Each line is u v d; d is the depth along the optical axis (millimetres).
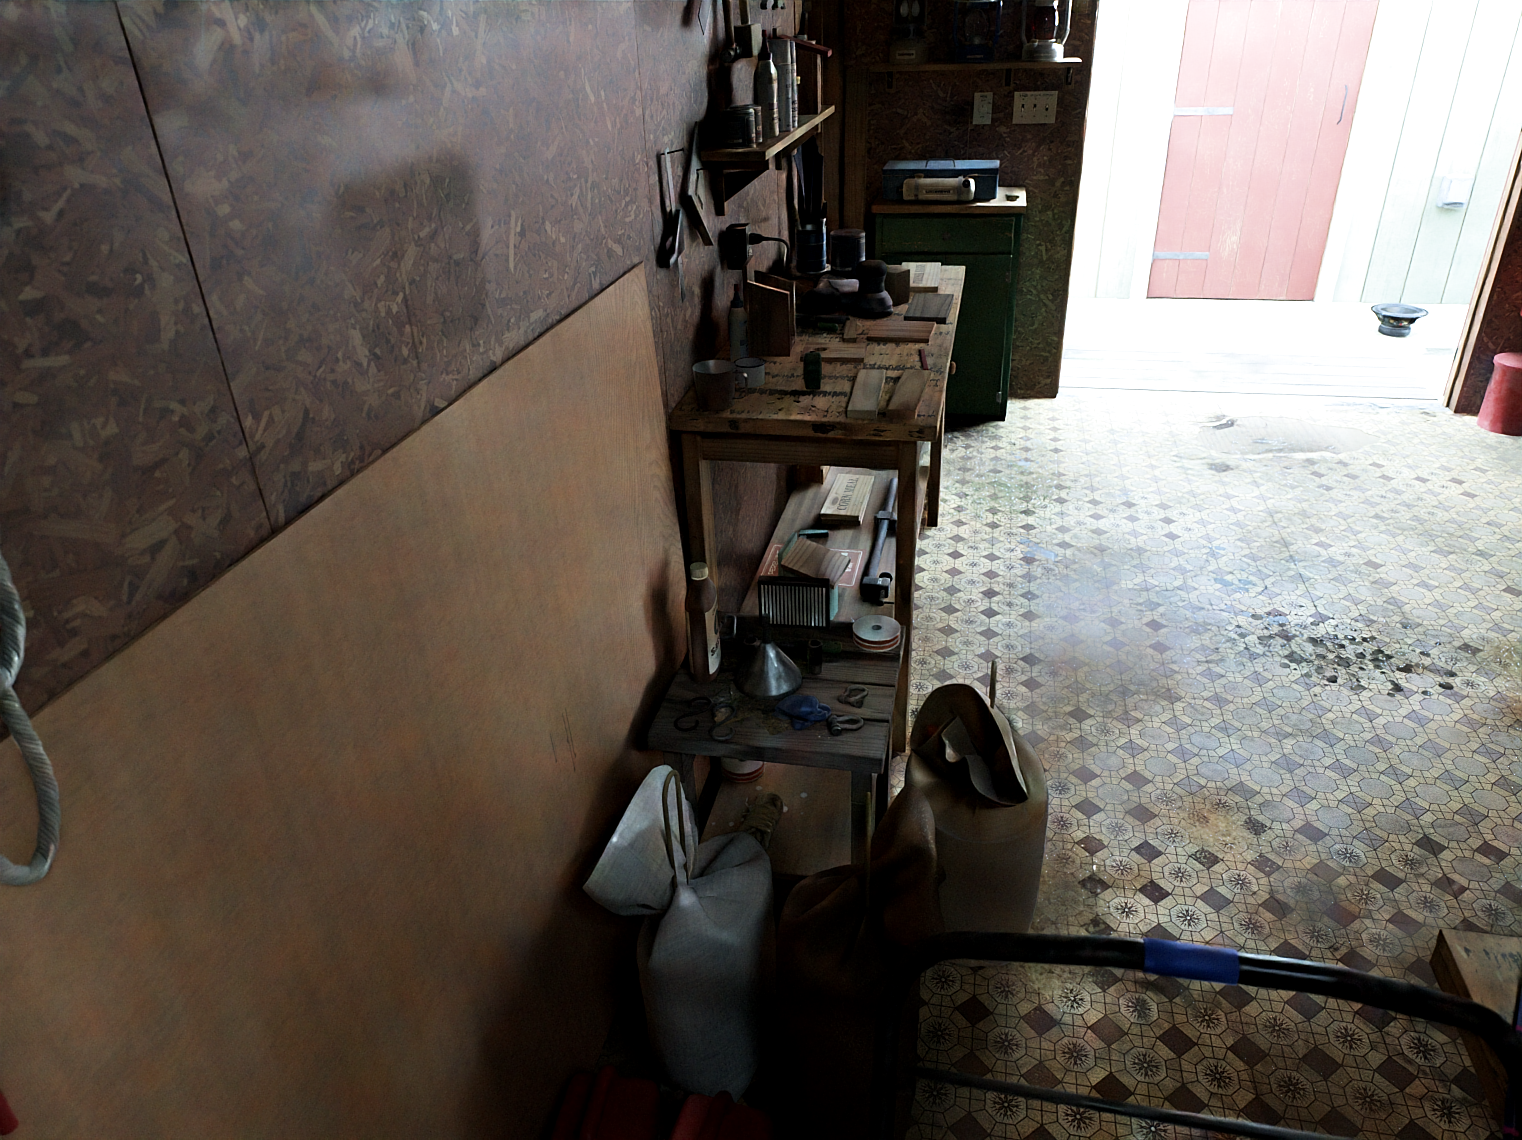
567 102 1574
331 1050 1078
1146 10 5346
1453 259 5607
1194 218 5770
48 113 722
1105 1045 1816
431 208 1218
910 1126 1699
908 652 2387
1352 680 2724
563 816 1647
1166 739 2539
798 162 3232
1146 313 5771
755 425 2158
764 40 2365
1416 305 5726
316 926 1048
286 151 964
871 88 4188
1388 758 2450
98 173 765
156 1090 851
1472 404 4300
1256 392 4606
